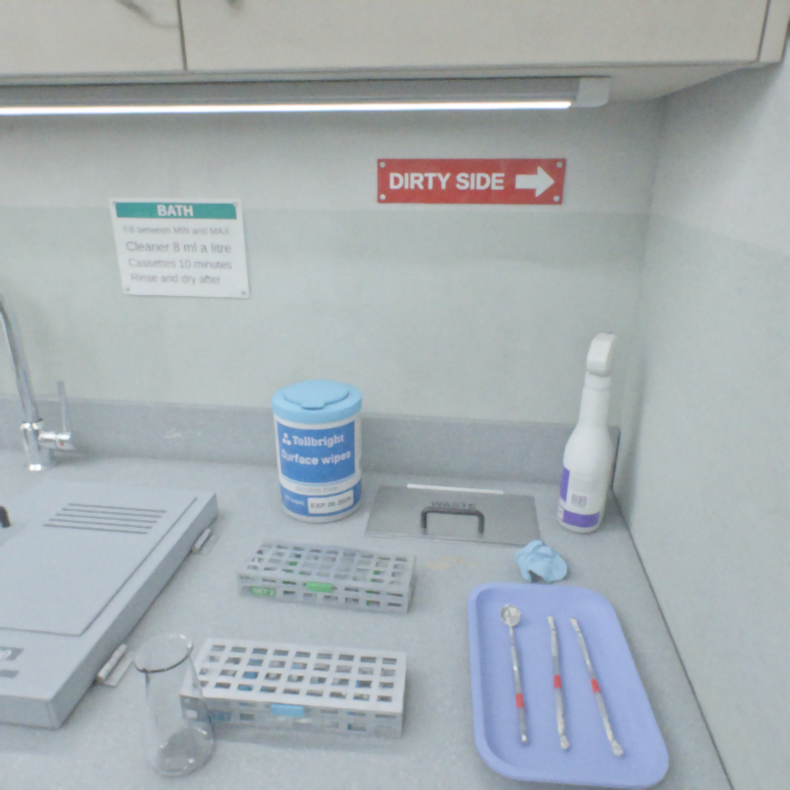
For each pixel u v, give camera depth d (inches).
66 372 41.71
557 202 33.57
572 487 32.97
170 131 35.11
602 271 34.68
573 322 35.92
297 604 28.39
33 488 35.28
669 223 29.84
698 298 25.51
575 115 32.07
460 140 33.24
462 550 32.33
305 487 33.85
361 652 23.94
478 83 22.85
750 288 20.76
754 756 18.92
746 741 19.48
